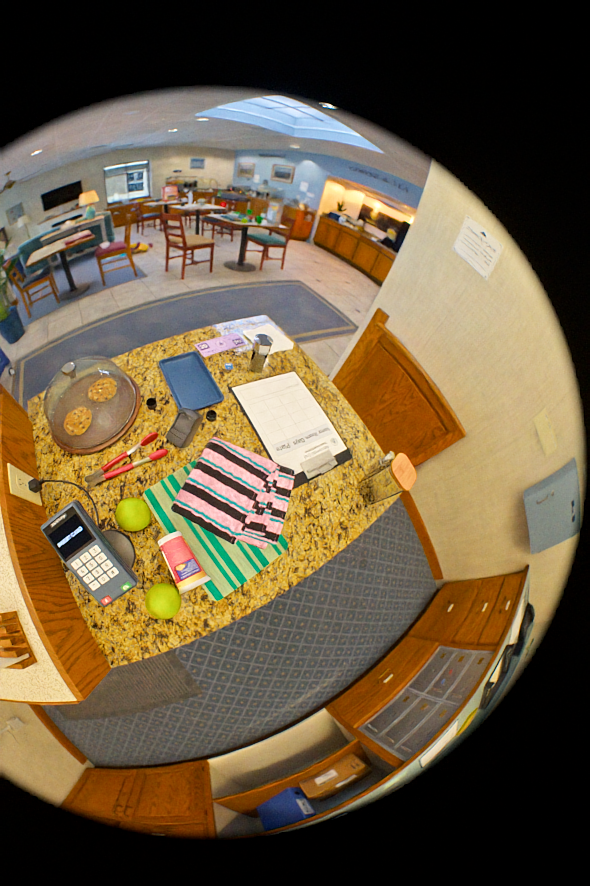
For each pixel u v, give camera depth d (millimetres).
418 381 854
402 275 641
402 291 705
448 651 447
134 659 361
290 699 823
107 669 329
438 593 925
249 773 457
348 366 1324
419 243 414
